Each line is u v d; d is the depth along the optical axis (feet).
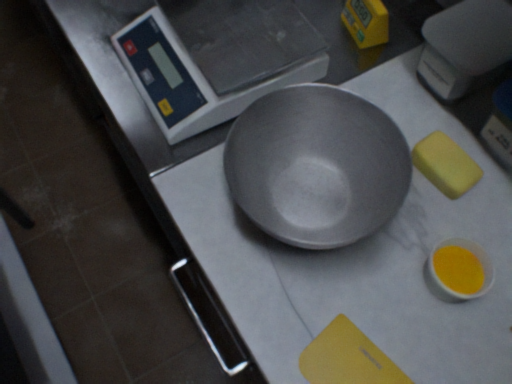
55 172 5.789
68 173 5.784
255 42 2.473
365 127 2.269
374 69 2.718
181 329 4.947
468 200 2.341
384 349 2.014
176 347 4.864
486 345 2.025
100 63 2.720
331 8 2.939
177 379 4.724
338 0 2.972
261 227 1.951
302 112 2.327
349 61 2.744
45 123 6.116
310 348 2.005
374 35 2.705
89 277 5.193
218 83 2.347
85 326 4.953
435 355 2.005
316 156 2.405
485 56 2.282
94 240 5.389
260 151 2.312
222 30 2.510
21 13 7.007
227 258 2.192
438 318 2.076
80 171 5.797
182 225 2.266
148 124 2.530
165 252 5.330
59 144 5.973
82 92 5.080
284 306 2.093
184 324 4.970
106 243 5.374
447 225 2.278
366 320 2.069
